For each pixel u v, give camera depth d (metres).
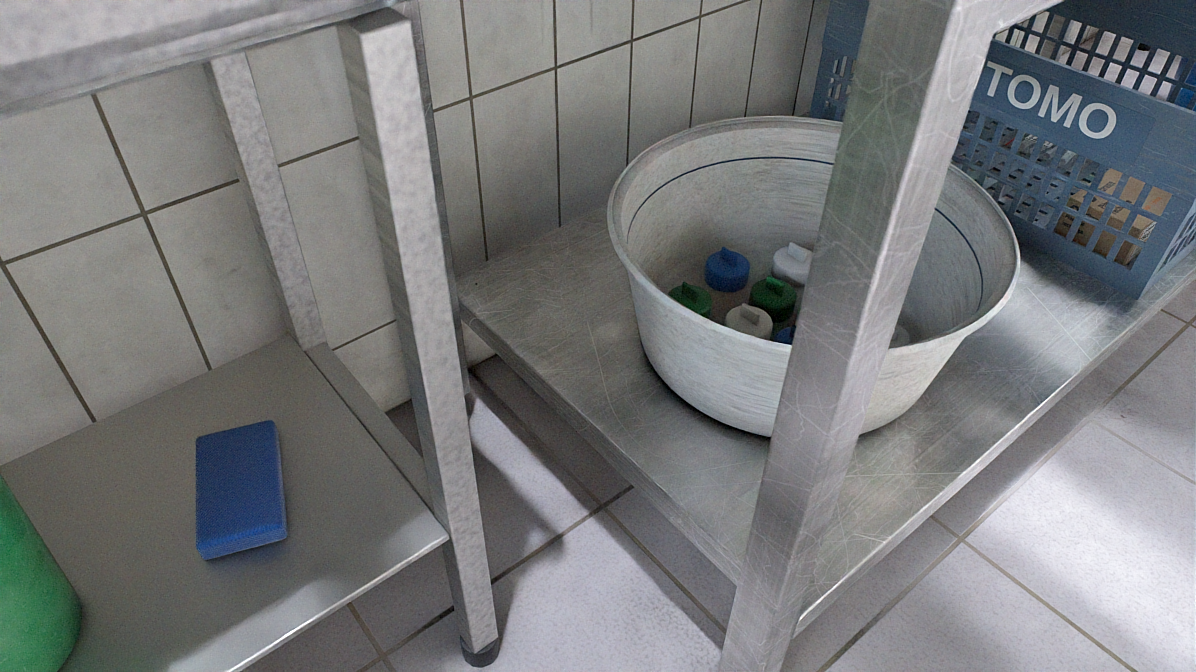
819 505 0.561
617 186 0.878
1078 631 0.903
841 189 0.412
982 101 1.027
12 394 0.788
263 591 0.673
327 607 0.663
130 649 0.637
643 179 0.913
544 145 1.052
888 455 0.819
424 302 0.543
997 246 0.817
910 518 0.766
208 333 0.888
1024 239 1.067
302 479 0.753
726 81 1.214
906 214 0.401
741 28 1.173
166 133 0.751
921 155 0.377
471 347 1.168
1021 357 0.919
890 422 0.850
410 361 0.588
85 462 0.766
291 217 0.792
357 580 0.680
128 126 0.727
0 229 0.706
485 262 1.036
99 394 0.845
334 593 0.672
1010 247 0.806
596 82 1.052
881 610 0.919
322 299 0.960
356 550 0.701
